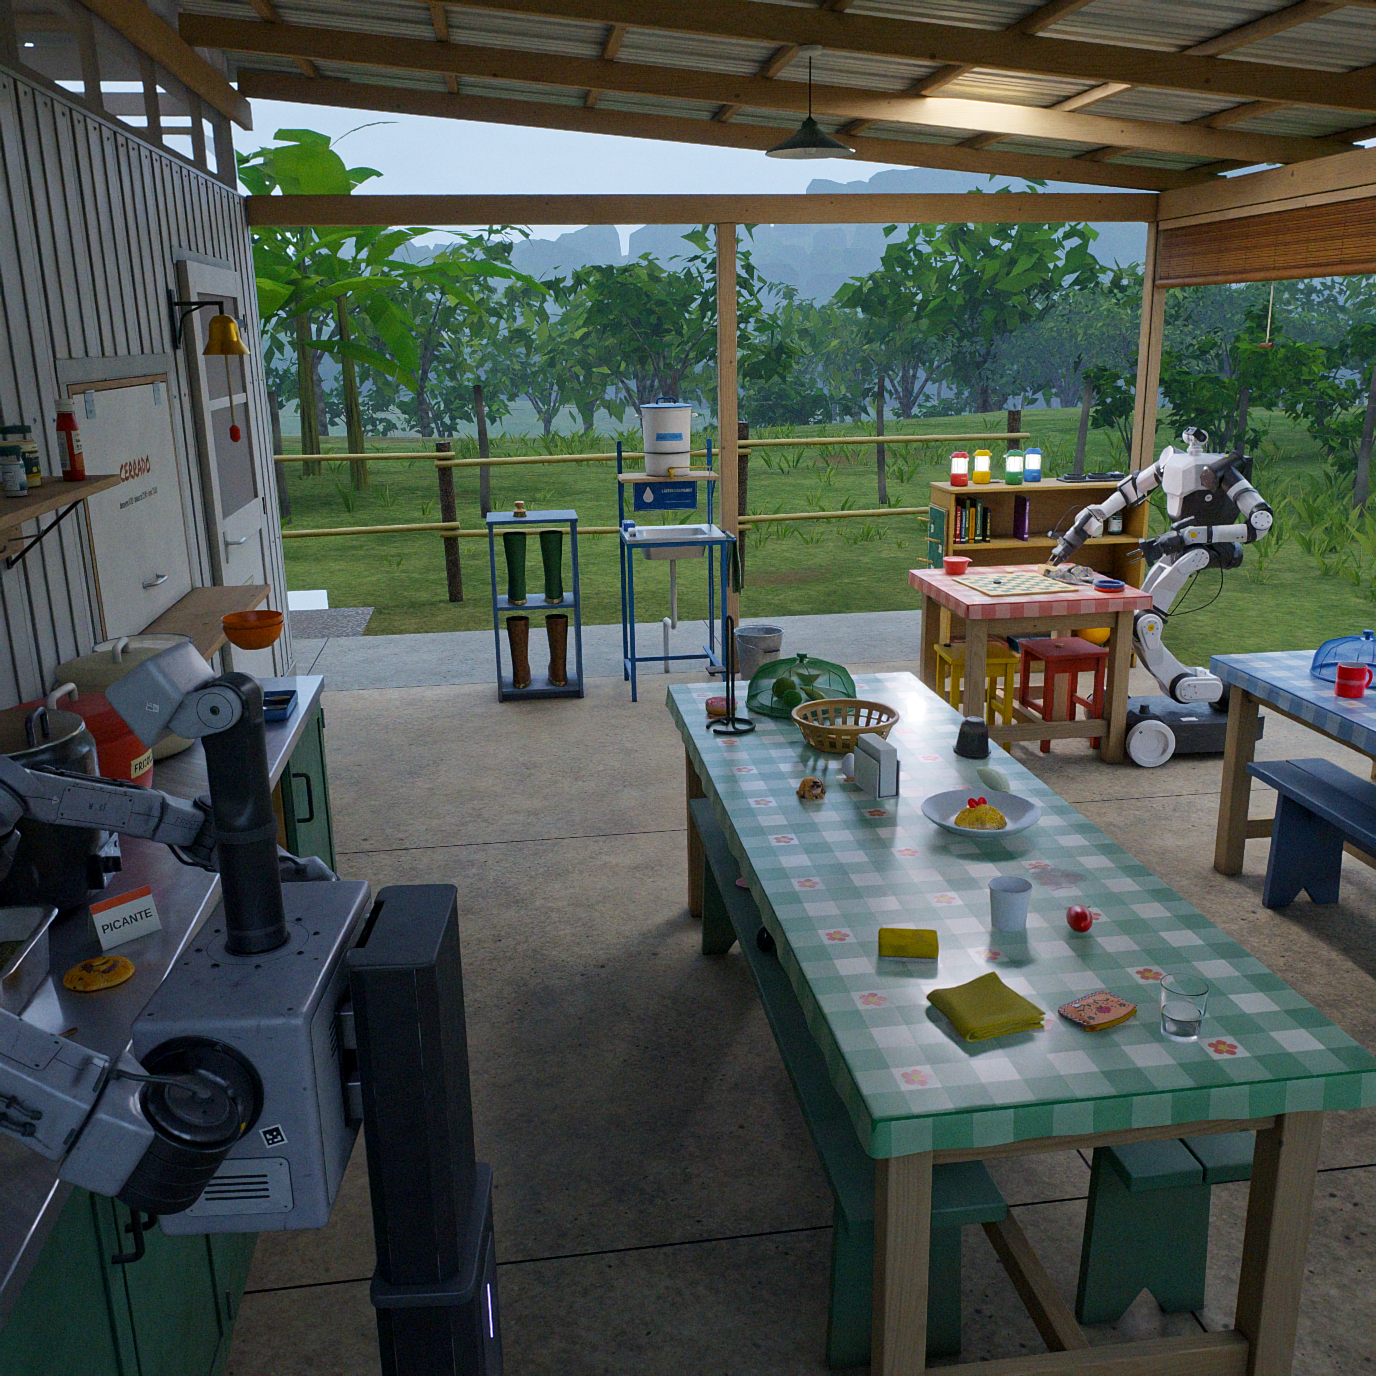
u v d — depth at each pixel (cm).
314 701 353.3
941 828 290.8
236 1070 124.3
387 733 621.7
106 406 389.2
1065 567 576.0
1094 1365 212.9
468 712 654.1
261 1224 130.7
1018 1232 244.7
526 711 654.2
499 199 639.0
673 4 417.6
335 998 137.0
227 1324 228.6
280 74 632.0
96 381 385.3
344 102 619.3
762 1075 331.1
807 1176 291.3
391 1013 132.6
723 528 698.0
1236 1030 205.8
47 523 335.5
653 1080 329.7
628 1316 250.7
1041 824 292.2
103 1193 113.9
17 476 270.6
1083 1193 284.1
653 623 847.1
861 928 243.0
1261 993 217.0
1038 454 695.3
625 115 639.0
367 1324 249.8
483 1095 324.4
